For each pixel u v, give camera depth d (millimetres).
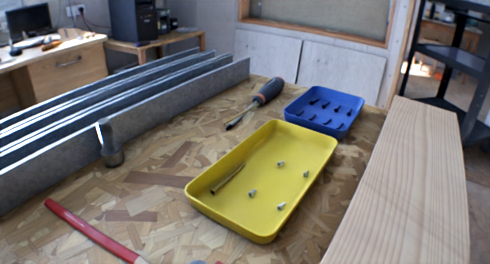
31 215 262
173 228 270
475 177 1522
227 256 244
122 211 284
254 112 495
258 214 288
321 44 1728
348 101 524
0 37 1321
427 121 392
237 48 2083
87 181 321
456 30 1877
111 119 366
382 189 262
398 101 453
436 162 300
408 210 235
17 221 251
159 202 300
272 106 518
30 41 1197
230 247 253
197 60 630
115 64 2144
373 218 229
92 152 352
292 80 1908
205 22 2193
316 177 322
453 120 399
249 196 309
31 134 319
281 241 261
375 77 1595
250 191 308
